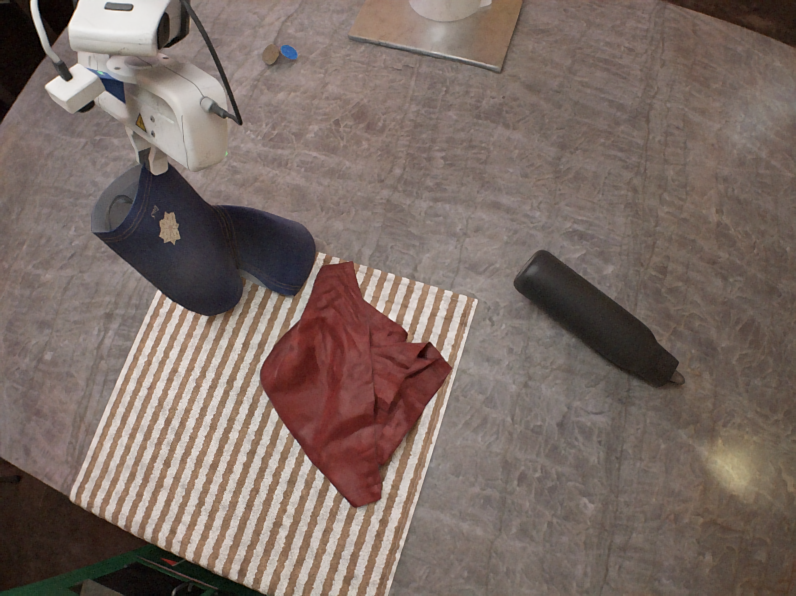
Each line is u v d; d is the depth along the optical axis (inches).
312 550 23.77
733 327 26.41
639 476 24.37
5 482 57.20
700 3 76.36
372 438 24.49
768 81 31.35
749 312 26.62
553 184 29.34
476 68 32.08
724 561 22.88
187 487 24.82
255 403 26.00
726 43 32.40
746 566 22.72
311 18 34.00
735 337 26.24
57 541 54.98
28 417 26.29
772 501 23.59
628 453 24.73
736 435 24.70
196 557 23.71
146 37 11.84
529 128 30.55
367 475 24.36
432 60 32.40
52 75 33.91
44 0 84.00
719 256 27.66
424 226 28.83
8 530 55.33
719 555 22.99
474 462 24.91
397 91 31.73
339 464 24.44
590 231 28.37
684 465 24.41
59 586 30.98
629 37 32.62
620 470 24.50
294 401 25.12
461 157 30.10
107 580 35.21
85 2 11.60
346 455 24.56
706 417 25.06
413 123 30.94
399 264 28.19
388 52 32.74
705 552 23.08
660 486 24.17
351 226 29.00
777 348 25.95
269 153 30.69
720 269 27.42
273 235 25.71
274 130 31.20
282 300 27.63
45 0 83.96
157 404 26.15
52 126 32.37
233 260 27.12
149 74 13.98
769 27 74.80
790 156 29.52
